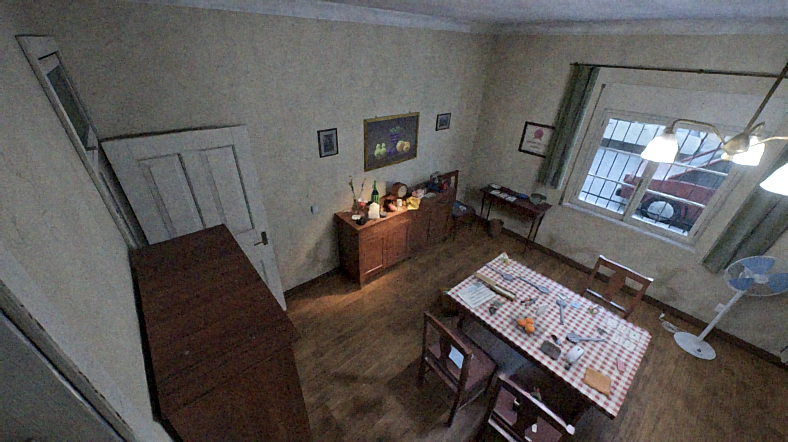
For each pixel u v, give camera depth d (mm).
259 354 873
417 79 3413
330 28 2541
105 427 486
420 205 3641
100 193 1189
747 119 2556
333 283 3686
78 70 1709
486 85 4259
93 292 679
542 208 3953
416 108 3590
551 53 3515
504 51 3918
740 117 2582
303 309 3311
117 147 1813
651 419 2427
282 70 2426
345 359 2801
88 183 1075
